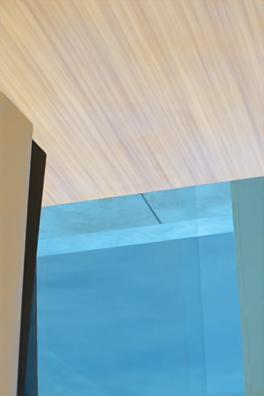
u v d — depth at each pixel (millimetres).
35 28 319
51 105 365
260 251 2131
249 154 408
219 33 326
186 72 348
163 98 364
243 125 385
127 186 432
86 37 325
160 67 344
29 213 50
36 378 749
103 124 380
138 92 359
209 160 412
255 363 2048
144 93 360
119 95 361
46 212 2824
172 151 403
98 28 321
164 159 409
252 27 323
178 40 329
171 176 424
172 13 315
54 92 357
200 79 352
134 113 373
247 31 325
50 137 388
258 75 351
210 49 335
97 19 316
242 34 327
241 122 383
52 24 318
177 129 386
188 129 386
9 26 317
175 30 323
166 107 370
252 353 2057
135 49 333
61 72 345
